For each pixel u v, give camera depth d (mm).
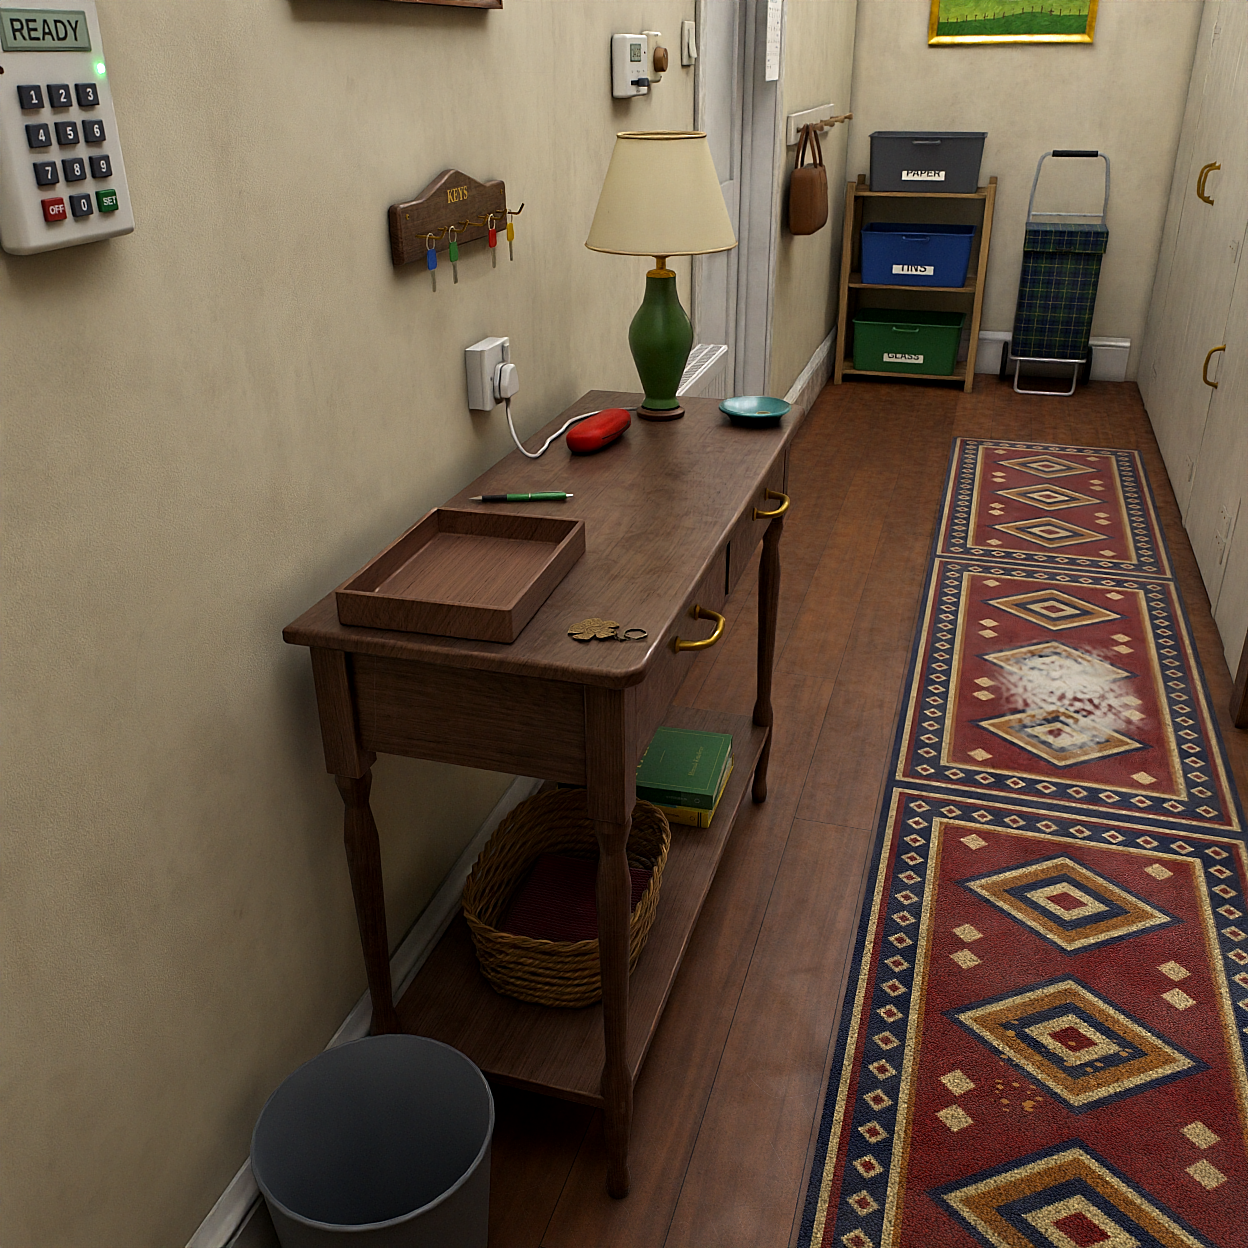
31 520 950
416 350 1551
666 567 1411
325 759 1367
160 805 1151
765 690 2255
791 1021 1831
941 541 3606
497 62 1685
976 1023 1817
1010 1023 1817
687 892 1833
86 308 980
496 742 1296
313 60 1249
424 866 1773
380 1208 1506
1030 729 2603
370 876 1437
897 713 2681
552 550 1446
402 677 1297
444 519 1490
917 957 1951
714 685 2807
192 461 1136
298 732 1381
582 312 2157
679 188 1774
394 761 1634
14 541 935
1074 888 2108
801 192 3873
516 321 1864
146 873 1143
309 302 1296
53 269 941
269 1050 1404
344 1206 1474
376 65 1372
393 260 1457
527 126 1815
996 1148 1610
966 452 4404
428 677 1286
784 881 2141
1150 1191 1547
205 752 1211
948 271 5035
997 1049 1770
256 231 1190
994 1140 1622
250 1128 1383
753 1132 1643
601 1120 1664
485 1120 1361
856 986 1892
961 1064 1744
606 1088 1463
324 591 1400
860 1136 1630
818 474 4204
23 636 956
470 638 1239
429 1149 1476
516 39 1738
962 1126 1644
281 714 1341
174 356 1092
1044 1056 1757
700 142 1790
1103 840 2235
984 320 5428
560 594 1343
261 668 1291
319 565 1382
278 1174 1348
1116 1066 1738
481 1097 1369
